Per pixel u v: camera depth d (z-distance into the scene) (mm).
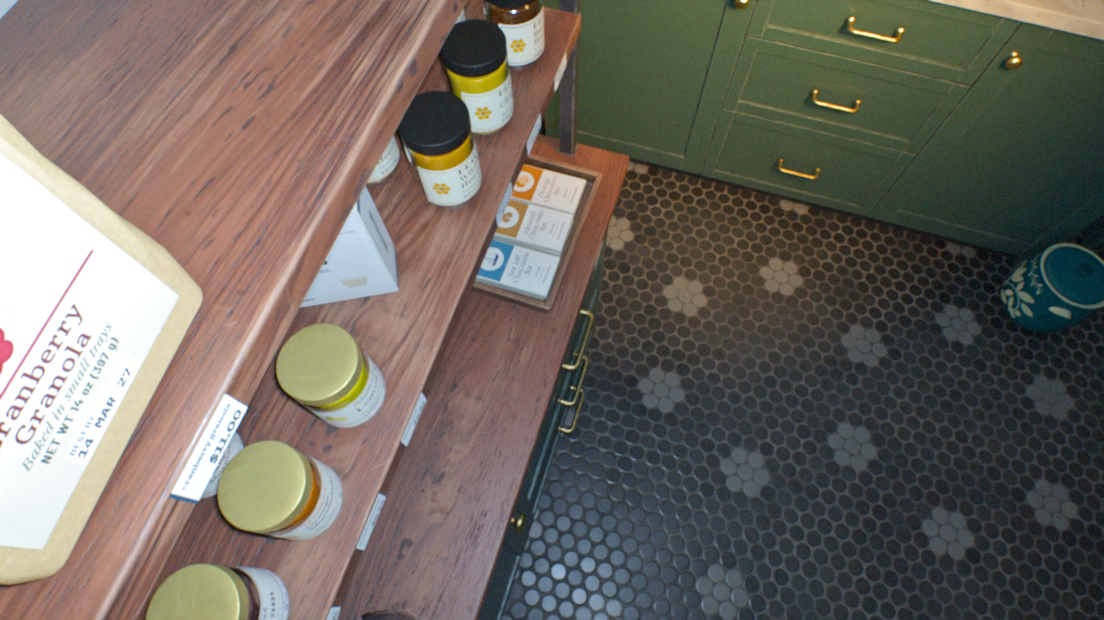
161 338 289
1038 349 1807
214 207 340
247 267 323
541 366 921
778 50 1485
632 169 2107
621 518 1625
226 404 299
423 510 836
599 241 1012
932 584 1541
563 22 807
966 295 1887
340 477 561
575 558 1585
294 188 345
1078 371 1776
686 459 1688
